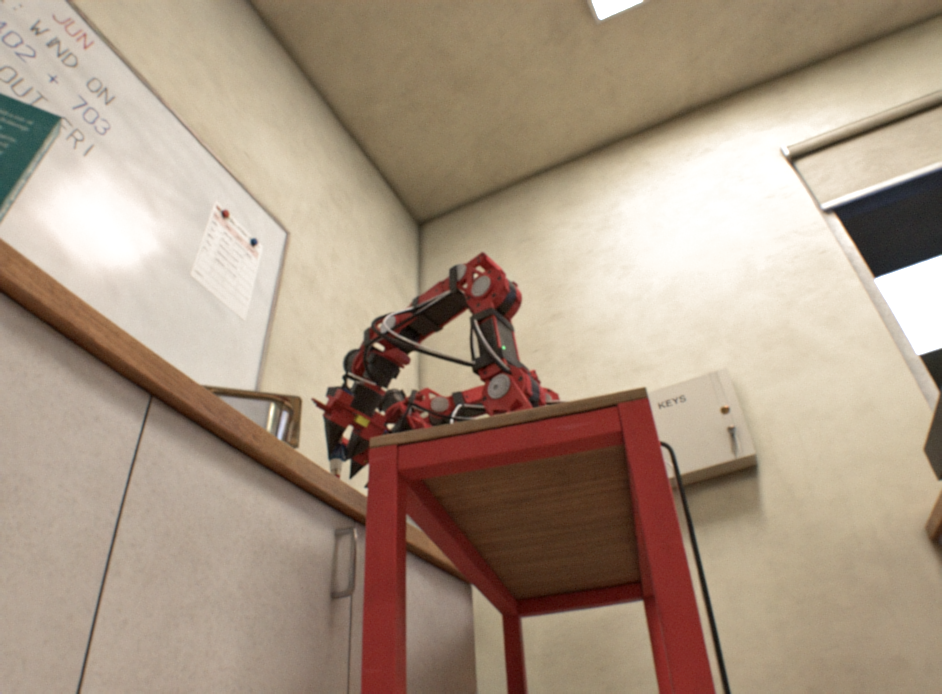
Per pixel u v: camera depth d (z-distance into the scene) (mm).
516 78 2539
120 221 1332
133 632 569
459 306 1229
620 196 2591
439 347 2607
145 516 635
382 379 1242
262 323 1716
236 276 1671
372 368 1245
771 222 2154
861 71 2325
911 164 2011
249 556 757
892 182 2003
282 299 1856
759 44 2413
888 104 2172
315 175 2296
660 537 618
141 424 672
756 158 2348
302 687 754
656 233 2387
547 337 2364
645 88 2584
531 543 1077
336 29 2333
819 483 1610
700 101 2633
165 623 608
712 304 2094
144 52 1576
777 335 1912
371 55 2430
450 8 2290
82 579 540
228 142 1836
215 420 757
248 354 1618
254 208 1850
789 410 1764
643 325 2185
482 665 1781
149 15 1637
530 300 2510
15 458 519
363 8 2273
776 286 2007
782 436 1734
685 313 2128
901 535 1433
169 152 1556
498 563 1155
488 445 744
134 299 1308
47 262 1120
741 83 2560
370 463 773
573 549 1114
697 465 1728
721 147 2469
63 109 1254
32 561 501
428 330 1264
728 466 1716
